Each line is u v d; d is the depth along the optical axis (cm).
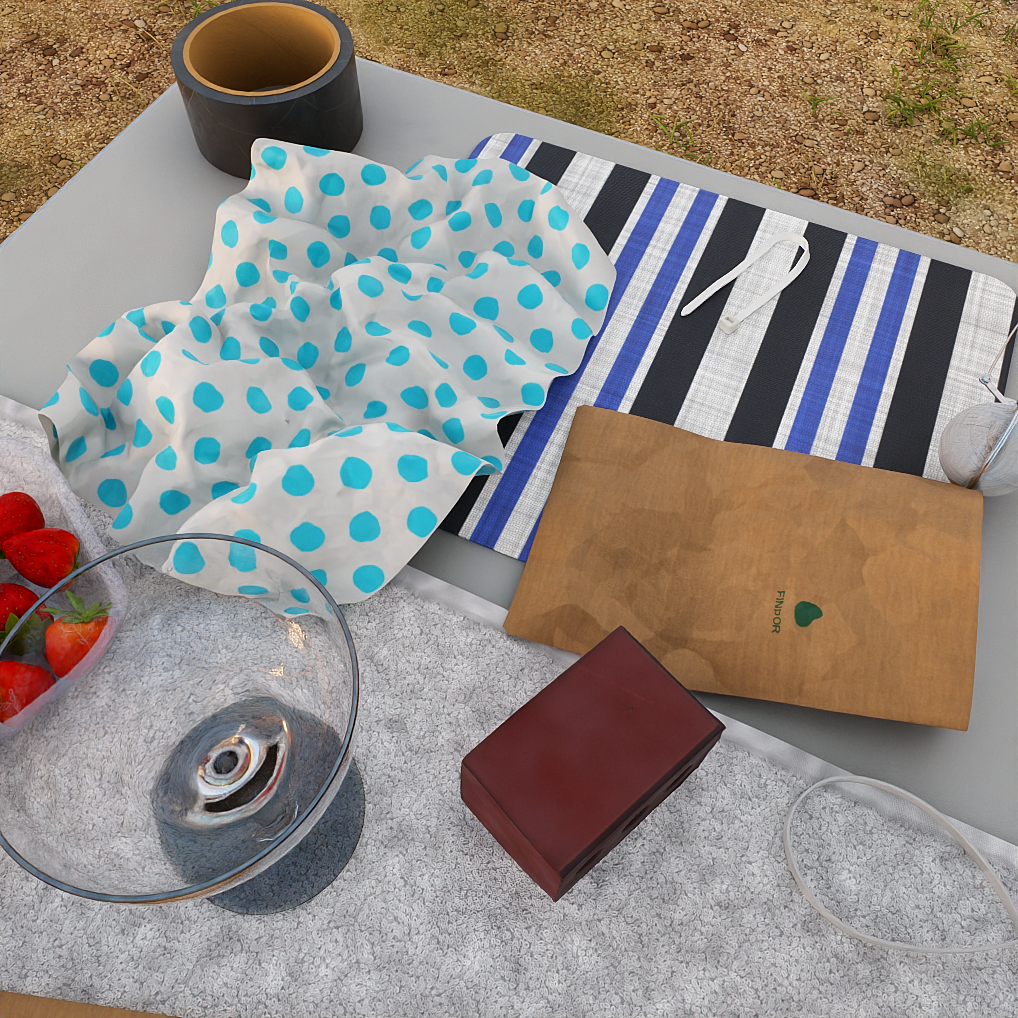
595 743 30.4
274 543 36.6
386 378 42.2
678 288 48.5
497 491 41.8
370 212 48.2
